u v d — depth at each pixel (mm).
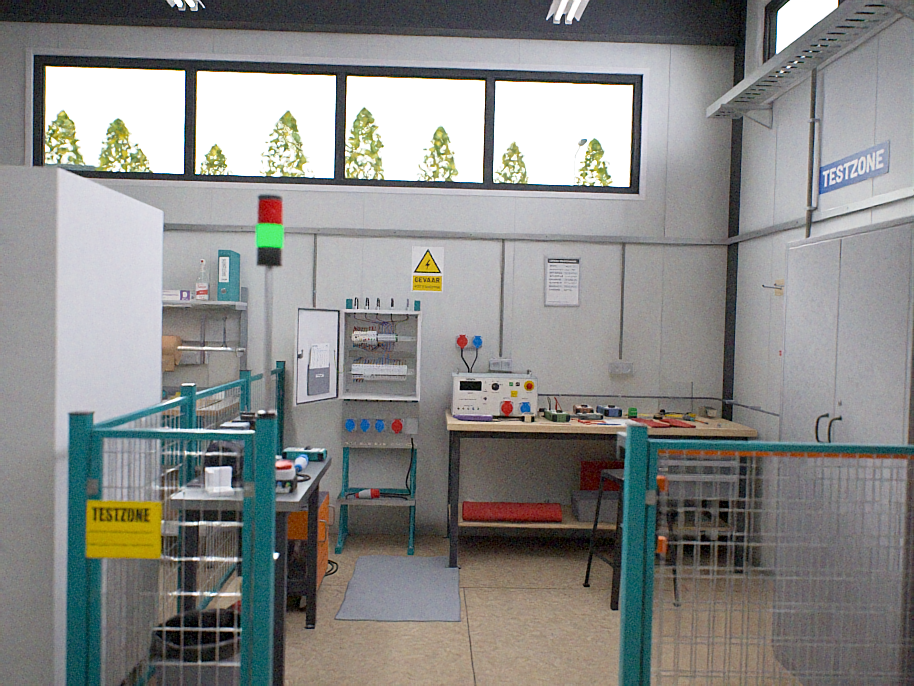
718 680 3118
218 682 2379
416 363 4964
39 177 2269
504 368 5074
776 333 4386
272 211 2118
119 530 2150
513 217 5101
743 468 4476
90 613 2158
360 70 5067
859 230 2744
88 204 2479
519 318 5121
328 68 5062
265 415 2141
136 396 2924
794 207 4204
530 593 4073
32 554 2301
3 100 4997
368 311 4793
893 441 2514
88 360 2506
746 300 4815
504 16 4963
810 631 3023
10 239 2272
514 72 5092
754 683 3099
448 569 4407
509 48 5067
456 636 3491
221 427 2972
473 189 5109
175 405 2913
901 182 3246
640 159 5114
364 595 3966
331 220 5072
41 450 2293
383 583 4159
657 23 4989
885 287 2579
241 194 5052
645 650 2200
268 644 2161
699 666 3243
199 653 2179
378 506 5135
